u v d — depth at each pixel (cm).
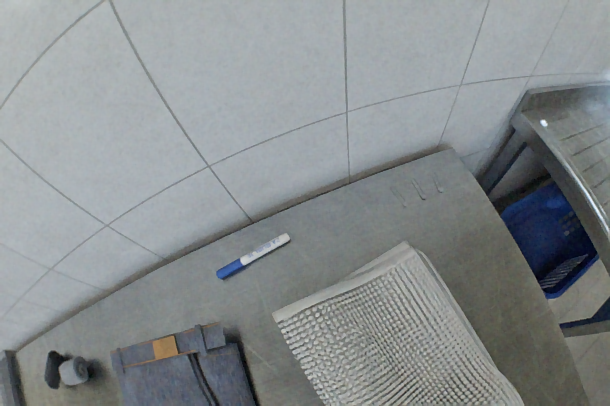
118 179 22.7
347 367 30.0
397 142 46.3
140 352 29.4
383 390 33.0
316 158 40.4
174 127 22.8
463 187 48.4
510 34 30.7
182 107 21.4
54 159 13.8
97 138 16.8
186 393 28.4
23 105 6.8
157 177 26.7
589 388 103.4
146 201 28.5
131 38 12.1
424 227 44.9
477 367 35.2
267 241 42.7
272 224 43.9
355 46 25.5
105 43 10.5
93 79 12.1
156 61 15.6
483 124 53.1
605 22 30.7
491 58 34.8
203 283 39.2
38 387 21.2
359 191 47.0
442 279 41.3
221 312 37.7
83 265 28.2
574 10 27.2
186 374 29.6
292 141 34.7
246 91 24.4
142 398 26.7
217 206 38.2
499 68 37.7
